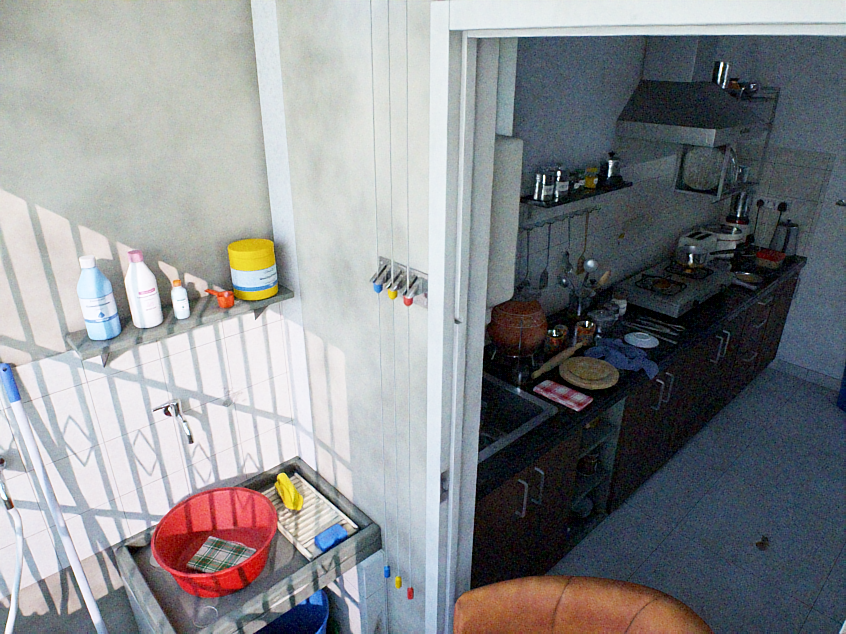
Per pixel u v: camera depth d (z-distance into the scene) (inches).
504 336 89.68
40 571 63.40
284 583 64.00
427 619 68.84
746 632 85.45
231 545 70.17
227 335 70.77
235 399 74.39
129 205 58.64
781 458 123.41
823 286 144.41
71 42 50.81
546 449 76.24
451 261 49.47
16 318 54.65
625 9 31.82
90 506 65.24
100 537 67.24
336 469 76.72
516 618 59.42
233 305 64.90
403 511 66.78
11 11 47.15
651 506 110.43
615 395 86.51
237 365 73.06
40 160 52.05
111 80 53.98
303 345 73.60
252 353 74.05
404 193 50.94
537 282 104.91
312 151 59.76
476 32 41.50
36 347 56.66
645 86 107.12
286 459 83.56
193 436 65.64
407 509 65.98
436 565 63.71
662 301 108.93
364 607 74.23
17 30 47.85
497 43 45.20
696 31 30.77
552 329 105.83
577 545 101.63
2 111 48.94
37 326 56.15
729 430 132.93
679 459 123.39
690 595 91.75
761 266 136.30
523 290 91.39
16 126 49.98
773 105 131.26
